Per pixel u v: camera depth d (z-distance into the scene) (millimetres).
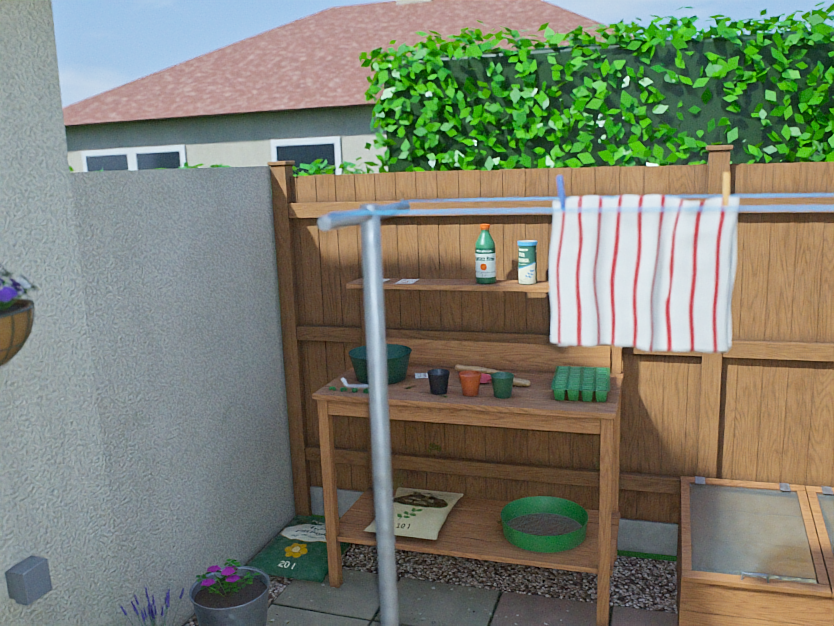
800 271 2989
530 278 3136
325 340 3658
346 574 3327
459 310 3459
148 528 2766
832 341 3001
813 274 2975
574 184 3195
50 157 2271
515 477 3496
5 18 2088
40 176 2236
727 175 1540
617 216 1620
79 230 2398
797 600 2590
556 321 1712
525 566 3351
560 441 3435
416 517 3196
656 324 1640
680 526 3015
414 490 3540
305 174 5788
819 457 3103
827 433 3074
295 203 3565
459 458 3596
